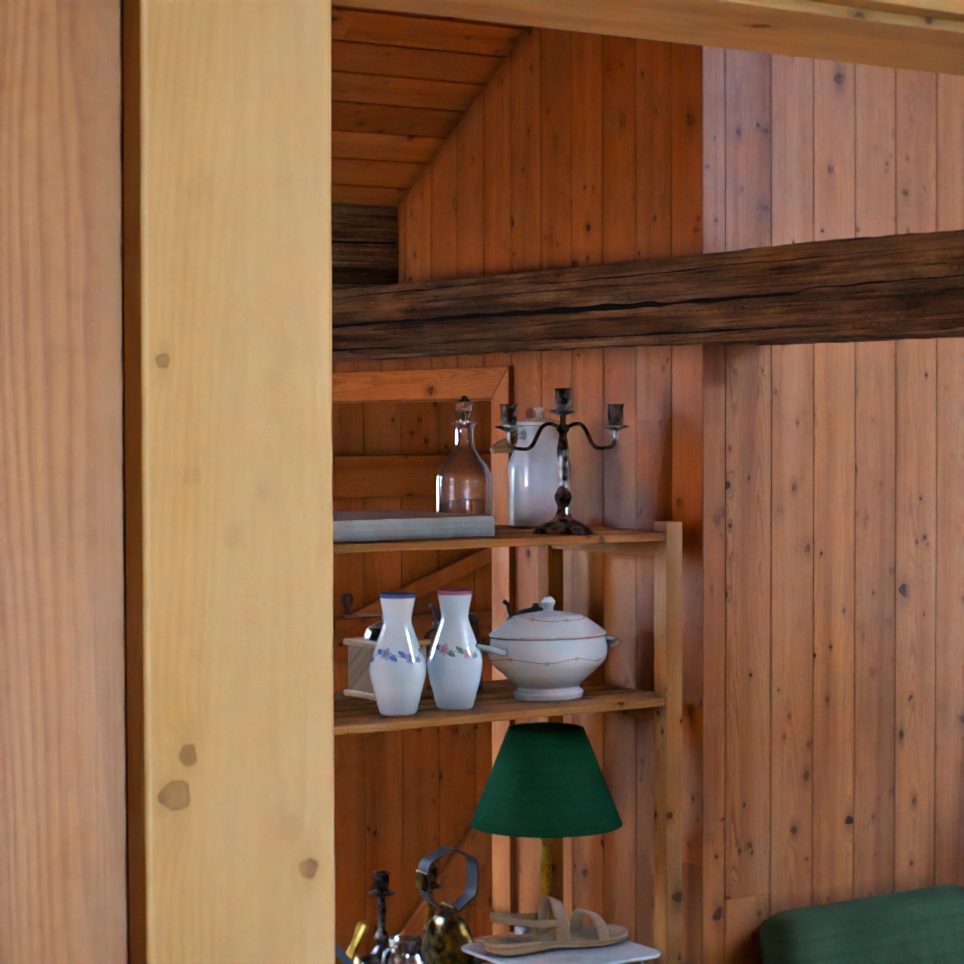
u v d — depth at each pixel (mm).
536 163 4888
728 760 4482
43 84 721
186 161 732
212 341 738
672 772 4406
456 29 4837
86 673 734
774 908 4556
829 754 4628
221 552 742
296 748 759
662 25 926
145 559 728
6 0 714
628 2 875
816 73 4570
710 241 4429
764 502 4519
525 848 4968
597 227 4707
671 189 4500
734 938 4500
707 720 4450
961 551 4821
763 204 4501
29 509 722
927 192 4745
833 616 4625
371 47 4804
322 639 763
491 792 4394
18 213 718
